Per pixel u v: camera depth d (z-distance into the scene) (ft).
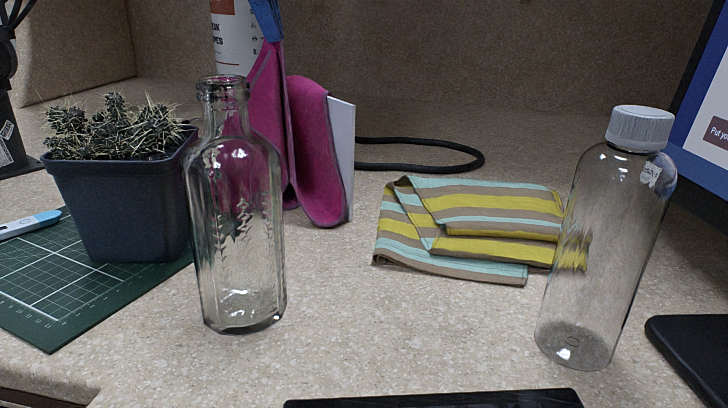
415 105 2.864
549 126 2.540
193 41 3.165
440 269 1.211
